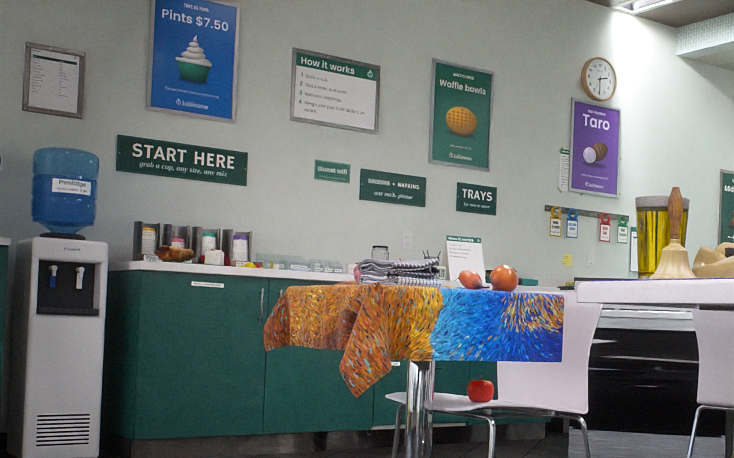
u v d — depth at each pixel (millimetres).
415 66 6091
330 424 5121
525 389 3182
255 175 5463
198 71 5255
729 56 7483
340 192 5783
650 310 4837
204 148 5273
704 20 7291
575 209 6819
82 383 4477
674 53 7497
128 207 5048
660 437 4811
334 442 5190
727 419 4858
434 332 2498
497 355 2609
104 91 4972
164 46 5144
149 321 4554
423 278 2586
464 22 6313
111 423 4782
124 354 4674
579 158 6906
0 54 4683
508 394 3237
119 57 5015
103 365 4919
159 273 4580
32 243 4359
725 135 7861
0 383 4221
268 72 5505
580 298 1813
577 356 3010
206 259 4795
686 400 4788
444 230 6230
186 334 4659
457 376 5606
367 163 5891
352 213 5832
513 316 2638
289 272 4949
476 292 2577
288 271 4946
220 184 5342
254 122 5457
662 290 1640
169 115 5172
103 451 4842
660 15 7212
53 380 4402
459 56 6291
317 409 5075
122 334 4709
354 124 5825
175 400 4629
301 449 5076
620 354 4862
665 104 7441
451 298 2533
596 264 7023
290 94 5576
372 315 2388
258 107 5471
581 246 6935
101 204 4967
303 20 5632
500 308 2615
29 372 4344
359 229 5861
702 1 6870
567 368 3045
